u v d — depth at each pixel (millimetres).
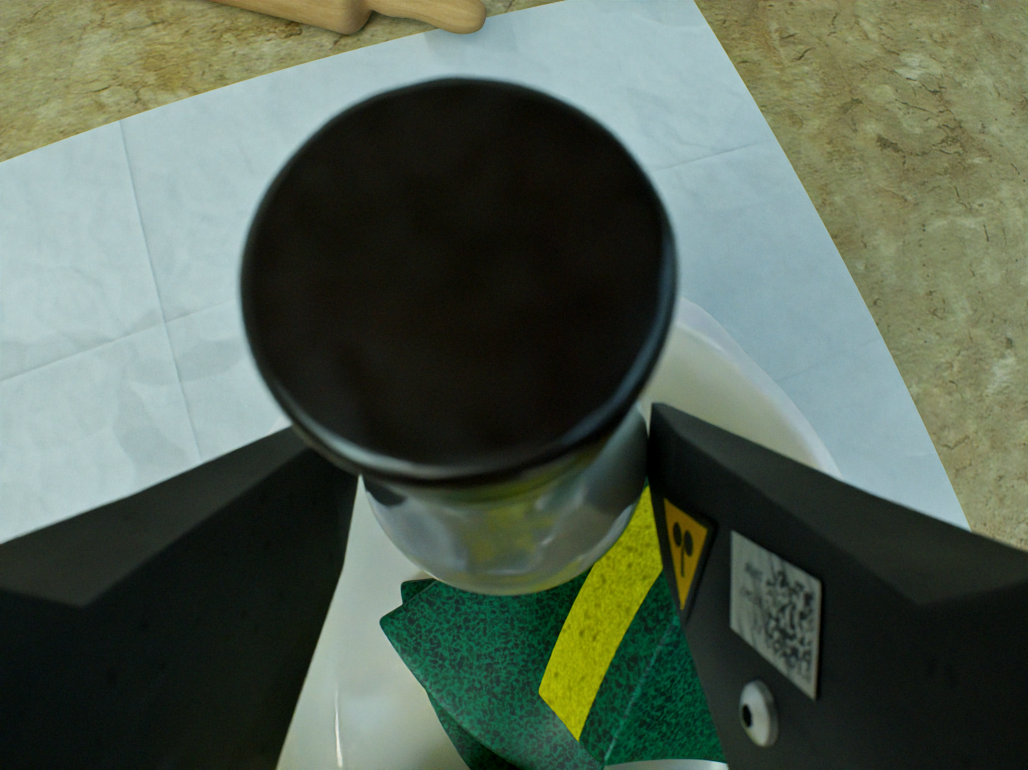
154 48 295
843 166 307
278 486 70
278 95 292
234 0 284
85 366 255
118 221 271
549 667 162
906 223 302
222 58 296
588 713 147
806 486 64
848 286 290
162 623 51
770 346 280
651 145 300
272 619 70
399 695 227
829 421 274
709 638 75
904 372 282
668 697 144
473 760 199
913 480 270
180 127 285
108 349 257
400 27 307
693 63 314
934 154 315
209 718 58
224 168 281
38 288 261
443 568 89
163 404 254
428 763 222
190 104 288
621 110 304
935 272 297
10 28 293
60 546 51
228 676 61
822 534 53
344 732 223
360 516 237
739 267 288
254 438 254
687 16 322
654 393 239
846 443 272
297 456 74
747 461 71
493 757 200
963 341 289
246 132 286
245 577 64
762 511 63
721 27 323
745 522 66
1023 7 354
